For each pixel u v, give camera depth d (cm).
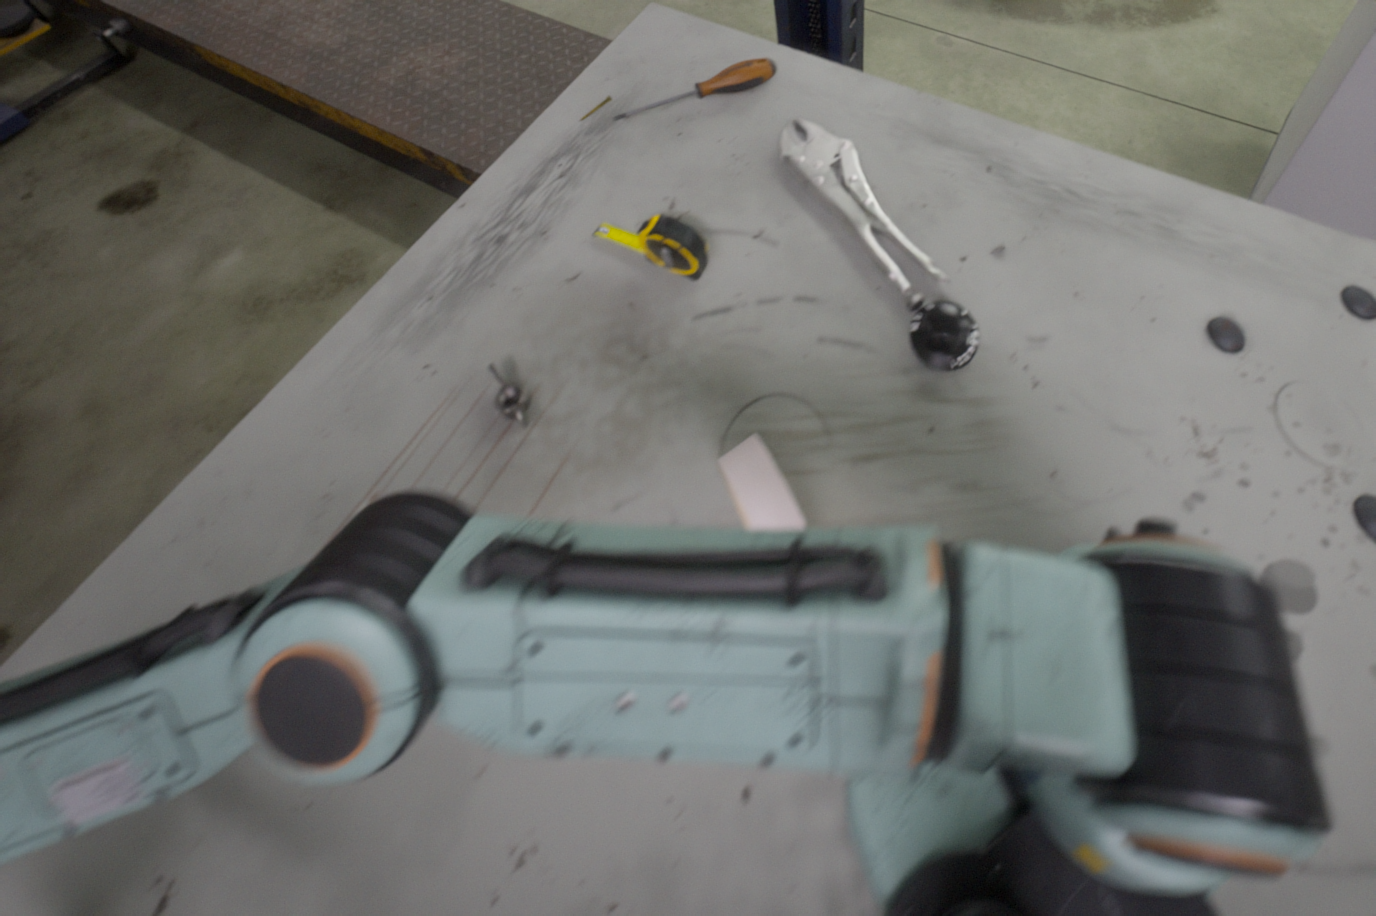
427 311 67.5
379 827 44.3
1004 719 23.3
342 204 183.0
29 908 42.1
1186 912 29.3
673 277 69.8
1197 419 60.5
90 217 180.7
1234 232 72.9
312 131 199.7
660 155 80.1
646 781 45.6
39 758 26.1
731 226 73.7
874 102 85.3
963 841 31.2
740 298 68.2
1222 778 22.4
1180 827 22.4
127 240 176.1
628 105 85.2
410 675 24.7
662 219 67.1
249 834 44.1
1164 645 24.9
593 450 59.1
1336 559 53.6
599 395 62.1
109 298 165.5
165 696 26.0
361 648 24.4
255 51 197.1
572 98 86.0
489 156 171.8
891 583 26.2
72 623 51.4
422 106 182.9
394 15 207.2
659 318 66.9
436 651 25.2
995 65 216.1
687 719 25.0
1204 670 24.3
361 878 42.8
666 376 63.2
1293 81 210.9
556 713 25.1
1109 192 76.4
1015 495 56.7
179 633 26.5
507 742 25.3
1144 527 30.0
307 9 209.2
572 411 61.2
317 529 55.3
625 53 91.3
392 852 43.6
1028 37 224.5
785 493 49.5
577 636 25.0
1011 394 62.0
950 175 78.0
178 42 205.8
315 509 56.2
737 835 44.0
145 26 209.8
